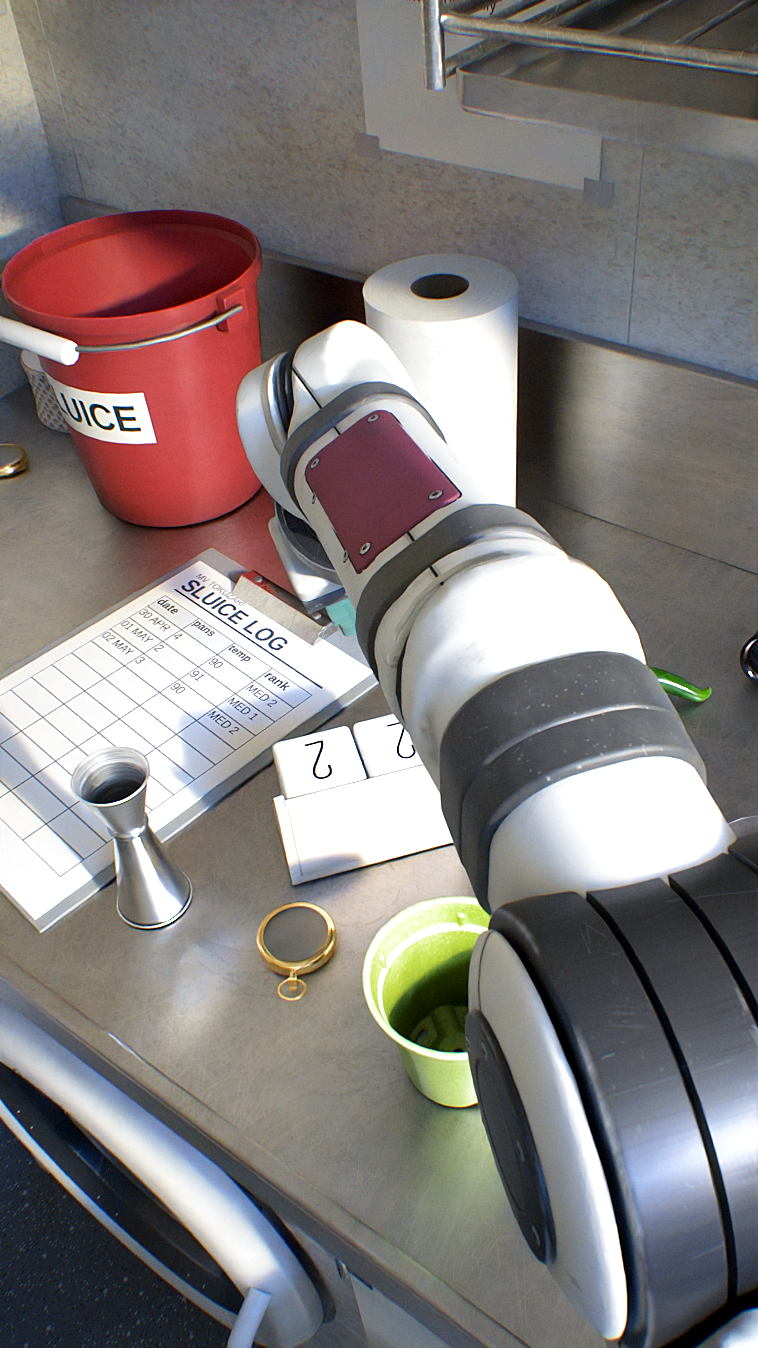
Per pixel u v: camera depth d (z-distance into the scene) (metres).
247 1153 0.590
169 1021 0.656
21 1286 1.406
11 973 0.675
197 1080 0.629
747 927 0.173
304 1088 0.622
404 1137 0.600
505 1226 0.564
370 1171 0.588
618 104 0.462
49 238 0.964
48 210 1.169
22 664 0.882
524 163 0.835
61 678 0.866
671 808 0.198
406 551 0.269
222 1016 0.657
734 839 0.200
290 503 0.403
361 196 0.945
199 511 0.997
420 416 0.351
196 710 0.833
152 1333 1.360
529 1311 0.536
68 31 1.030
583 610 0.227
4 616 0.931
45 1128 1.166
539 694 0.212
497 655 0.220
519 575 0.230
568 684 0.213
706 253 0.795
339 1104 0.615
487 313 0.778
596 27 0.578
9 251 1.150
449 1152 0.593
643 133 0.463
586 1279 0.165
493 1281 0.546
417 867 0.726
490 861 0.216
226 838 0.751
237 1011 0.658
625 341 0.877
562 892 0.191
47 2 1.024
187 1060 0.638
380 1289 0.577
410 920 0.602
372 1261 0.552
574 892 0.189
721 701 0.818
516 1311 0.536
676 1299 0.159
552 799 0.201
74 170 1.139
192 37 0.950
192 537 0.996
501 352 0.807
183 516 0.996
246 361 0.941
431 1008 0.645
